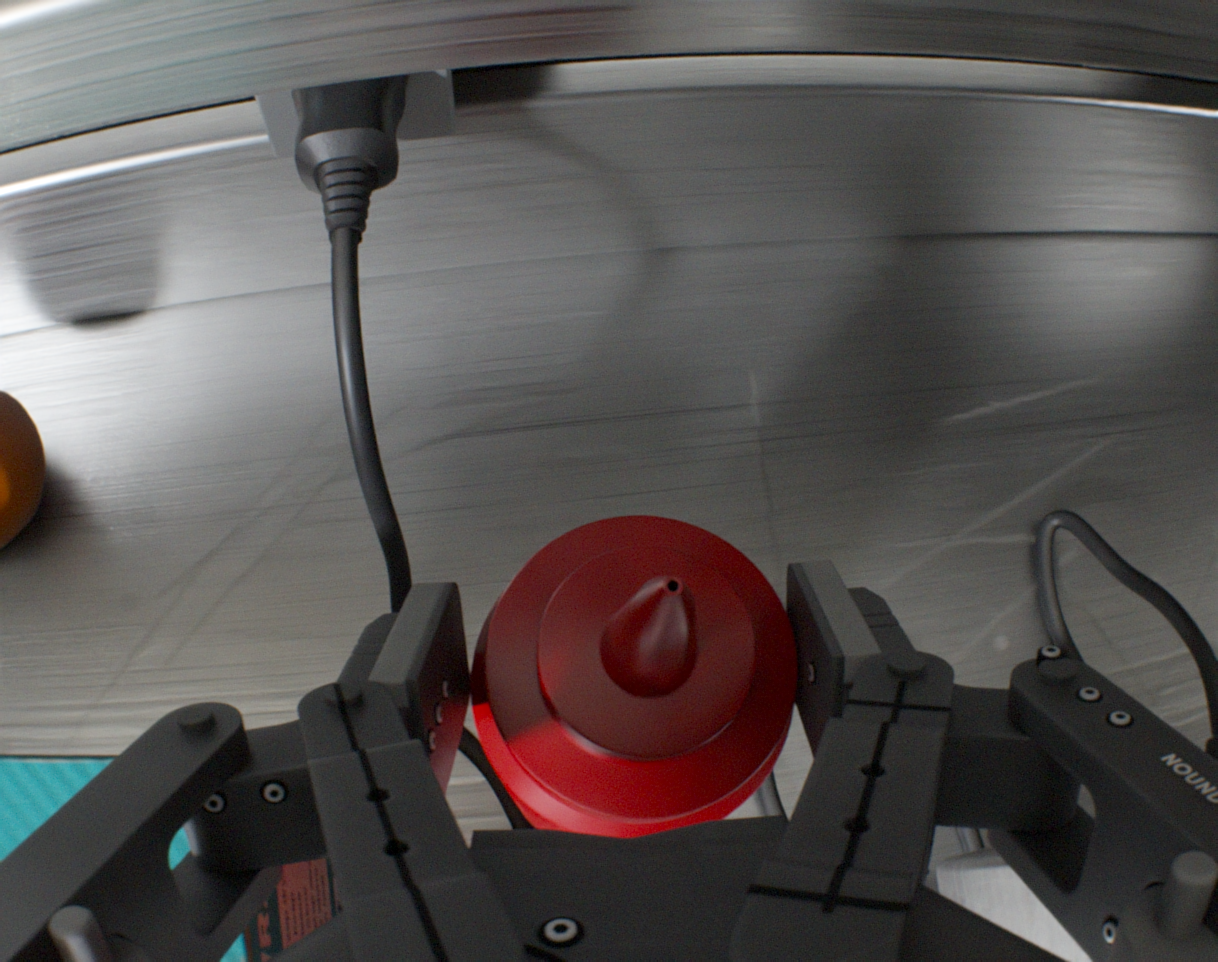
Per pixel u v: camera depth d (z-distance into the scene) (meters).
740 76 0.308
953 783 0.111
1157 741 0.092
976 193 0.369
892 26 0.144
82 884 0.080
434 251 0.364
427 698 0.130
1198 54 0.150
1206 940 0.071
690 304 0.377
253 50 0.132
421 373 0.361
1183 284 0.397
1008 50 0.150
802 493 0.348
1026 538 0.345
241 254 0.345
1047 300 0.387
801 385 0.365
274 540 0.333
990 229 0.394
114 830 0.089
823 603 0.139
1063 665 0.109
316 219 0.335
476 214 0.348
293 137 0.278
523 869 0.086
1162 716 0.318
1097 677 0.108
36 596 0.319
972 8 0.141
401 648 0.134
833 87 0.309
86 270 0.333
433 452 0.348
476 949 0.065
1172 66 0.153
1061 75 0.321
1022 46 0.149
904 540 0.342
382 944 0.065
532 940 0.077
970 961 0.068
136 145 0.289
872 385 0.366
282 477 0.342
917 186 0.362
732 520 0.343
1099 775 0.091
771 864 0.072
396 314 0.370
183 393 0.354
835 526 0.344
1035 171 0.357
